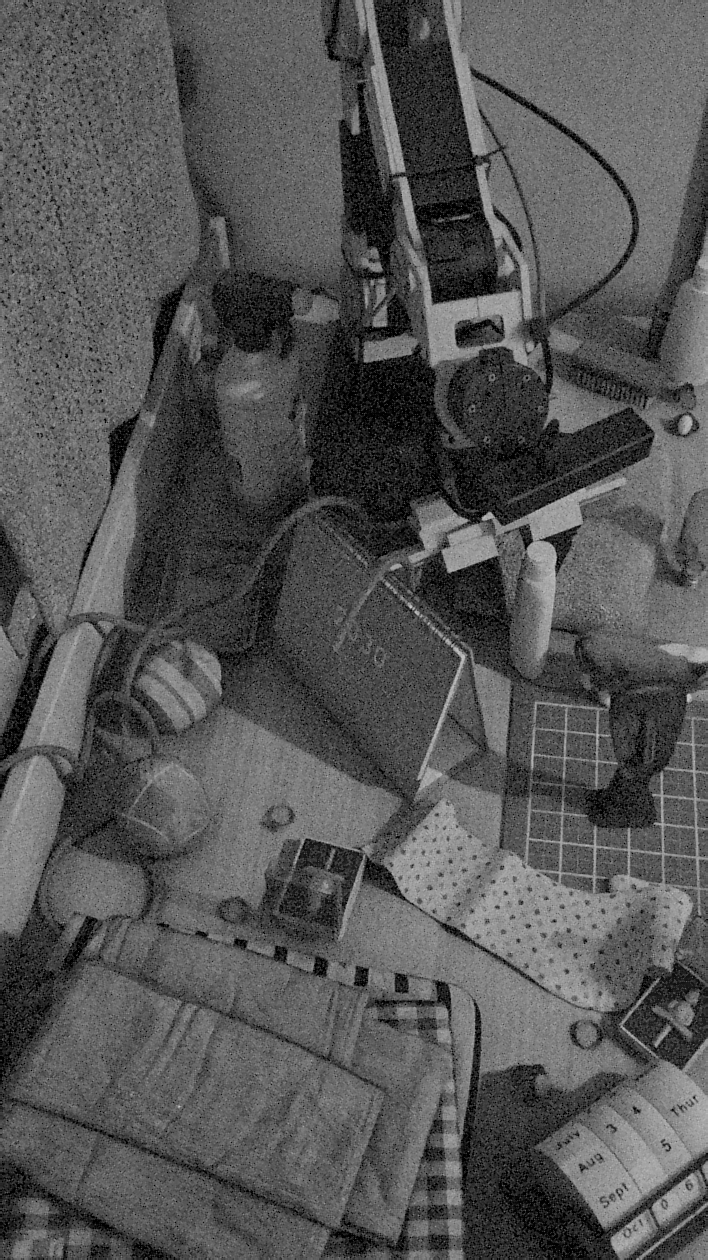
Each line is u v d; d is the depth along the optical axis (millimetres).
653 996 846
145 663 979
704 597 1082
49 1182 706
